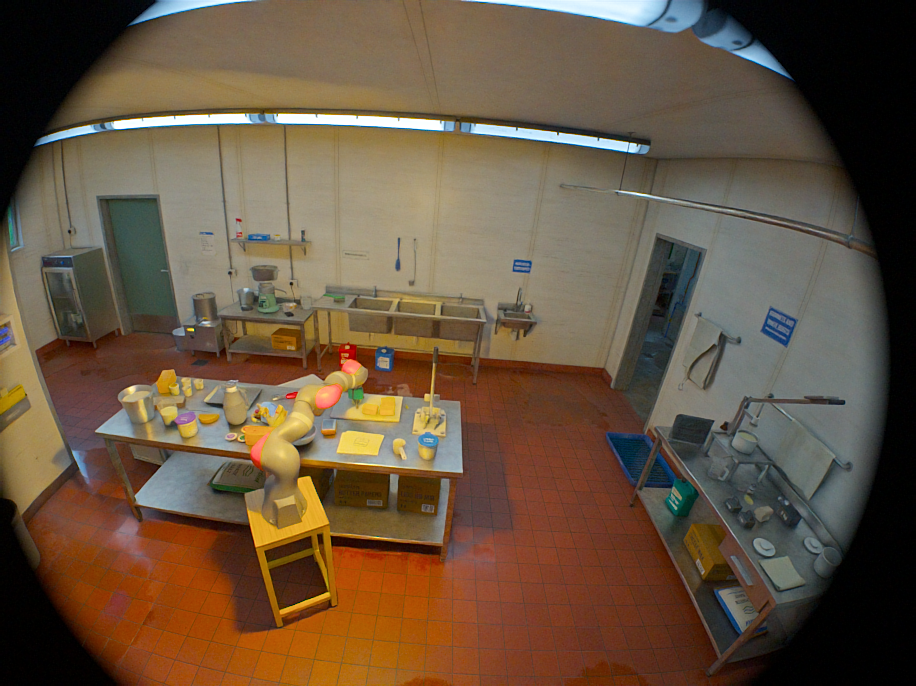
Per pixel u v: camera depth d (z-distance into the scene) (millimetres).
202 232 4912
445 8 965
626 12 634
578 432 4268
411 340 5072
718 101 1461
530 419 4432
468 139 4358
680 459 2618
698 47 944
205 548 2604
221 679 1858
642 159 4348
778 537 1979
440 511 2874
